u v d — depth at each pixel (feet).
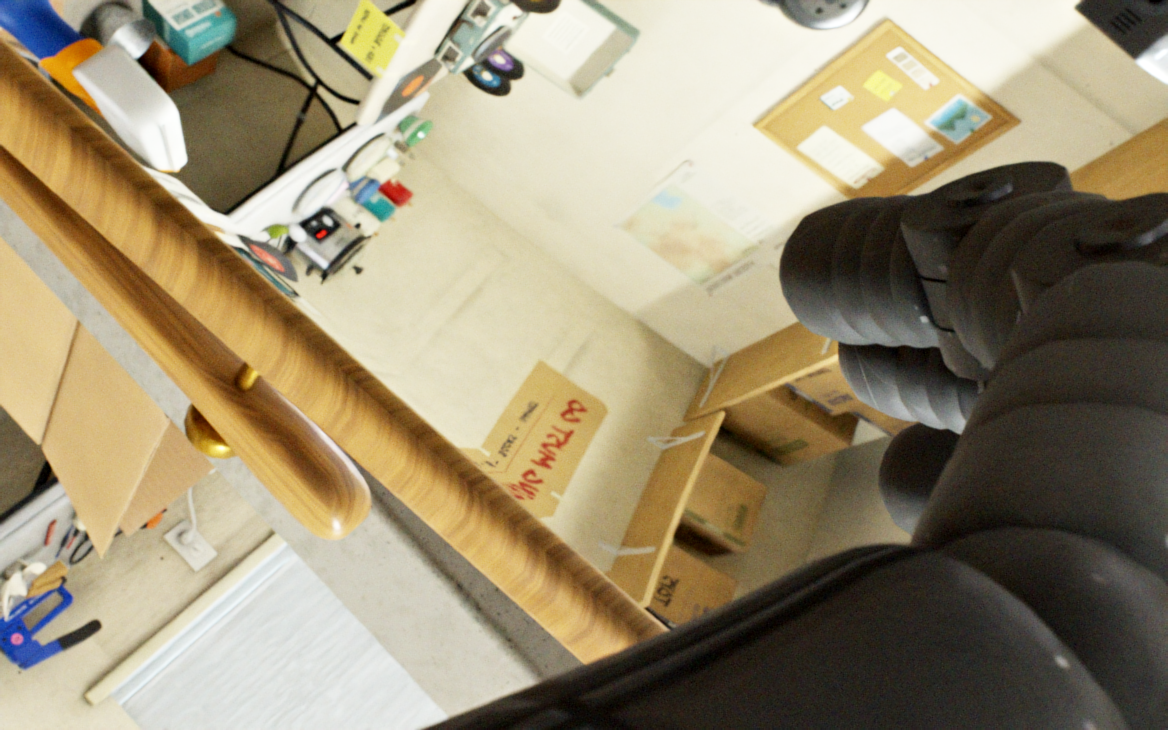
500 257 1.305
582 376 1.347
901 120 0.997
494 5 1.126
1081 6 0.881
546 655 2.028
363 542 2.089
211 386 1.697
